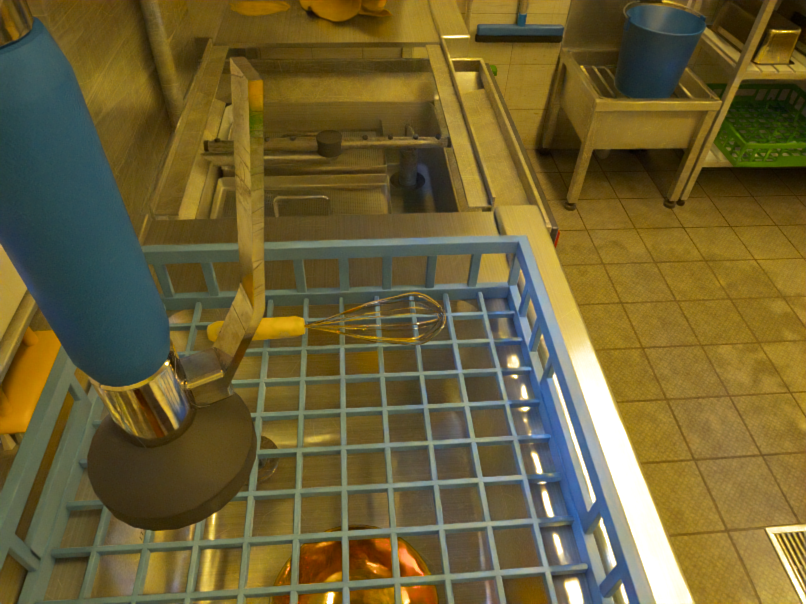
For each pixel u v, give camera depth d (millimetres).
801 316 2000
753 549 1433
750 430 1674
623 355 1855
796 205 2458
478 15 2242
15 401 576
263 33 1348
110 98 821
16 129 127
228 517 809
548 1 2224
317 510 821
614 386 1769
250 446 246
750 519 1487
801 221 2381
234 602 733
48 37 130
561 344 588
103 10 804
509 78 2436
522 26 2235
